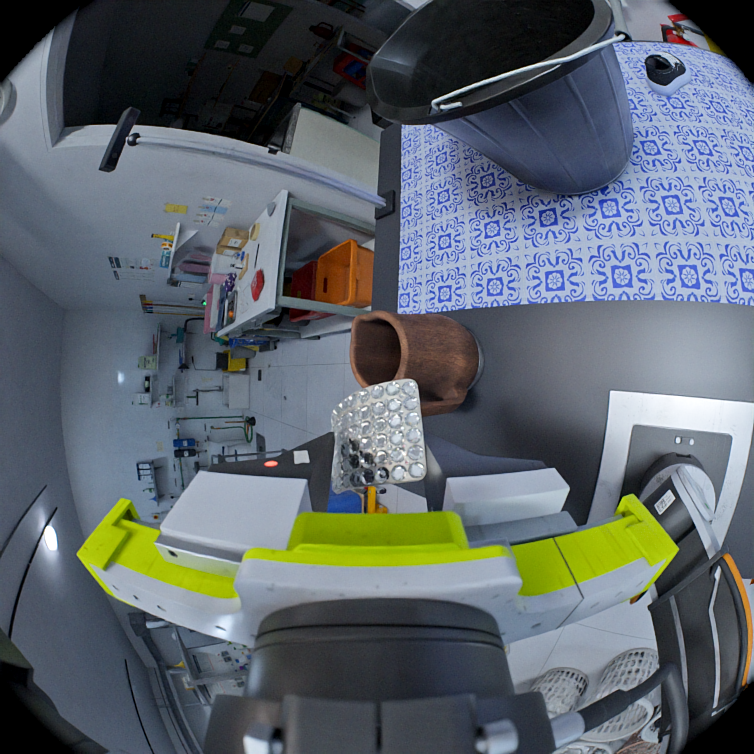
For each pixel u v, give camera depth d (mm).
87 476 2923
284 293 2546
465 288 484
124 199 995
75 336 2820
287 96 1957
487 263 449
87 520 2818
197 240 1685
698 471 156
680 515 123
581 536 70
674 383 241
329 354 2519
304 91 2220
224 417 4331
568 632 928
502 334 436
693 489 123
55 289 1866
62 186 641
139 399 3433
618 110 143
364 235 1813
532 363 399
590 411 332
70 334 2759
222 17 864
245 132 2784
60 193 678
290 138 1227
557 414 368
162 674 2586
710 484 142
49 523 1636
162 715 1737
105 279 2026
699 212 175
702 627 52
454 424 504
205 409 4225
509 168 305
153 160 798
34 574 935
